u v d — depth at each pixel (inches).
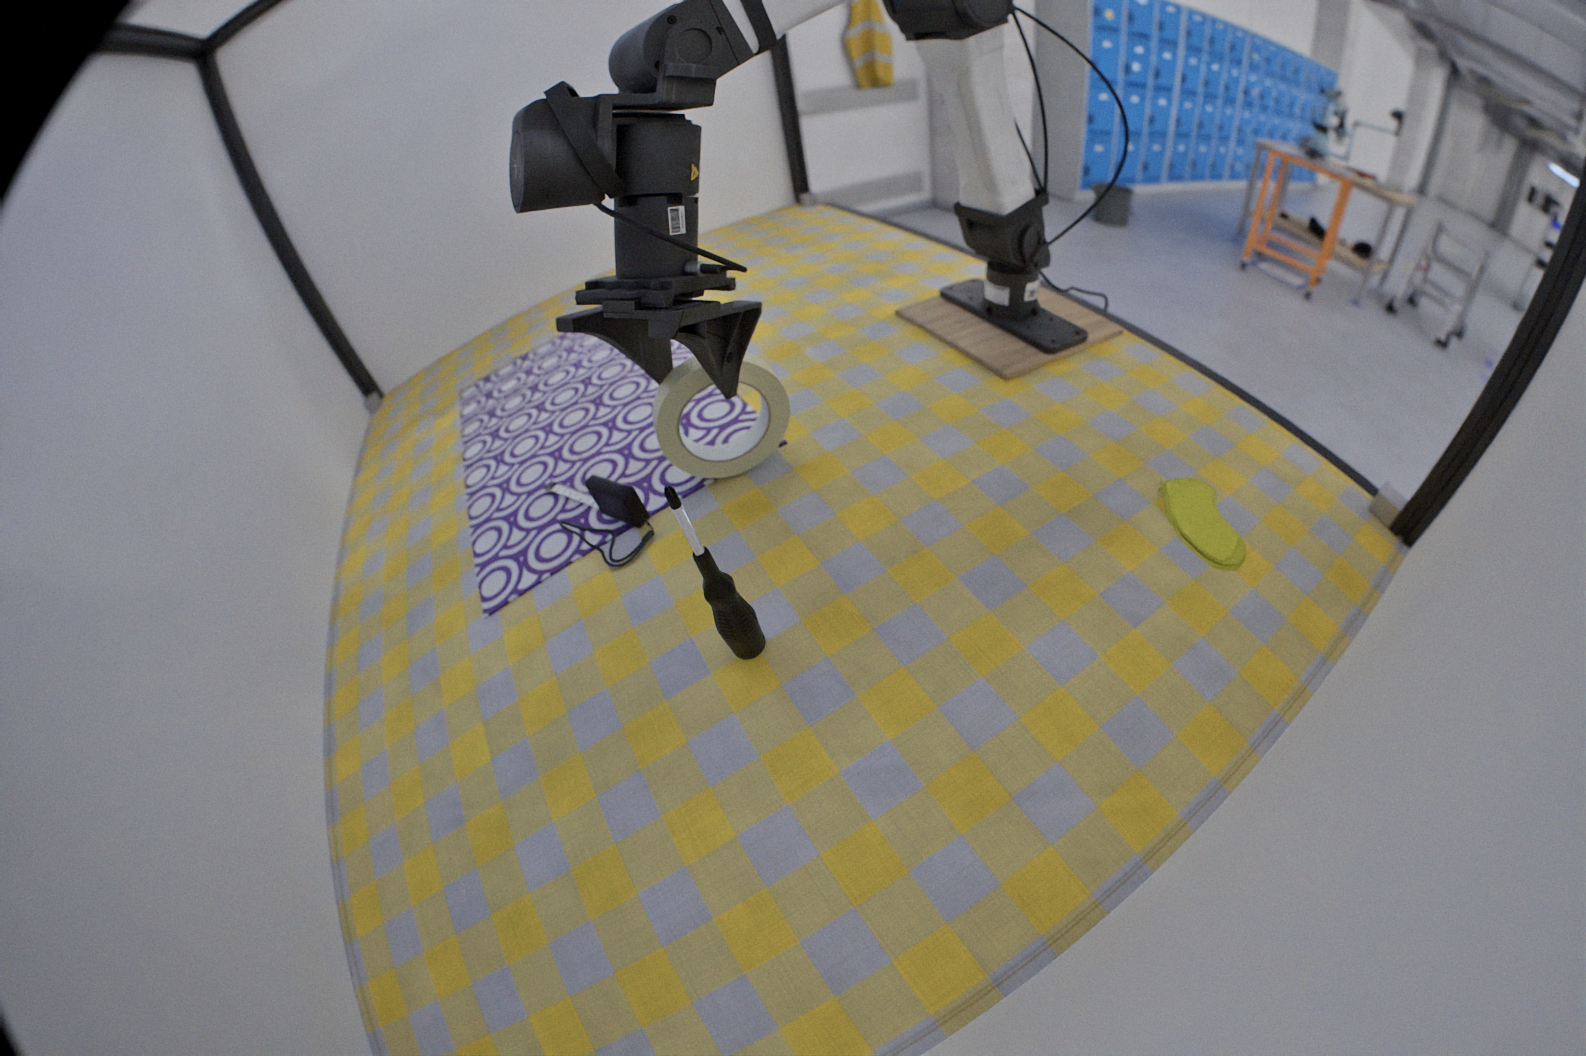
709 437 20.56
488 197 25.78
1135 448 18.64
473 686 15.16
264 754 10.82
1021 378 21.41
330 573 18.89
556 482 20.16
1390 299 97.19
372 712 14.84
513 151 8.36
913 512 17.53
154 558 7.75
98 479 5.19
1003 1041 6.72
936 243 31.26
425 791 13.17
